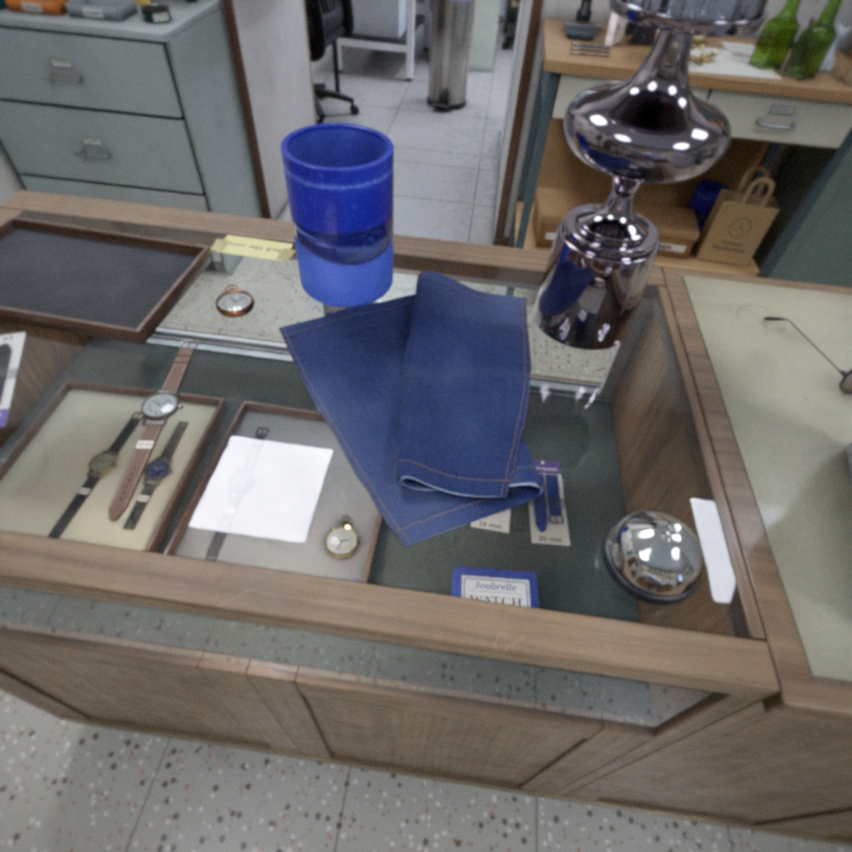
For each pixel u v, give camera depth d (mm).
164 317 662
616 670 428
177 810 1081
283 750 1034
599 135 488
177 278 711
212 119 1946
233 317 668
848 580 482
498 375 603
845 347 701
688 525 466
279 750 1040
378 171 582
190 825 1066
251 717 830
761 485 546
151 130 1825
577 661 425
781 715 429
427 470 511
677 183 2149
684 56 471
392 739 845
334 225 607
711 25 414
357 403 584
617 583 462
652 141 471
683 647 435
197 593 442
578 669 437
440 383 594
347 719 777
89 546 464
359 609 441
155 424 551
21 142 1916
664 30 425
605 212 588
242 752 1152
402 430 535
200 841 1051
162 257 740
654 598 447
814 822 898
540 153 1727
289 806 1095
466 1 3202
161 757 1138
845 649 441
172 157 1887
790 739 574
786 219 2008
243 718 870
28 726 1162
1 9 1666
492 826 1092
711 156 486
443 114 3577
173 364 609
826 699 416
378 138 628
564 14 1813
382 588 454
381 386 604
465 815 1101
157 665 661
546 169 2173
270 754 1152
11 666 794
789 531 512
